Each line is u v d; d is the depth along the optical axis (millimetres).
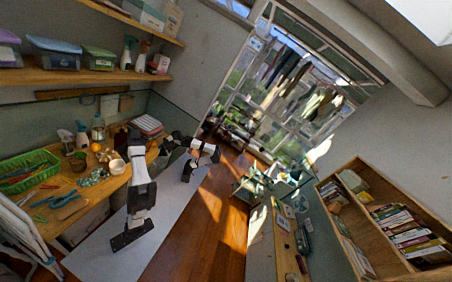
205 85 1058
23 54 404
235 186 2248
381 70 1061
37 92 492
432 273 508
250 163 3326
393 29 816
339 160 1595
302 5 997
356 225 1028
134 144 499
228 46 893
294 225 1540
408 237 649
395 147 1096
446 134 826
